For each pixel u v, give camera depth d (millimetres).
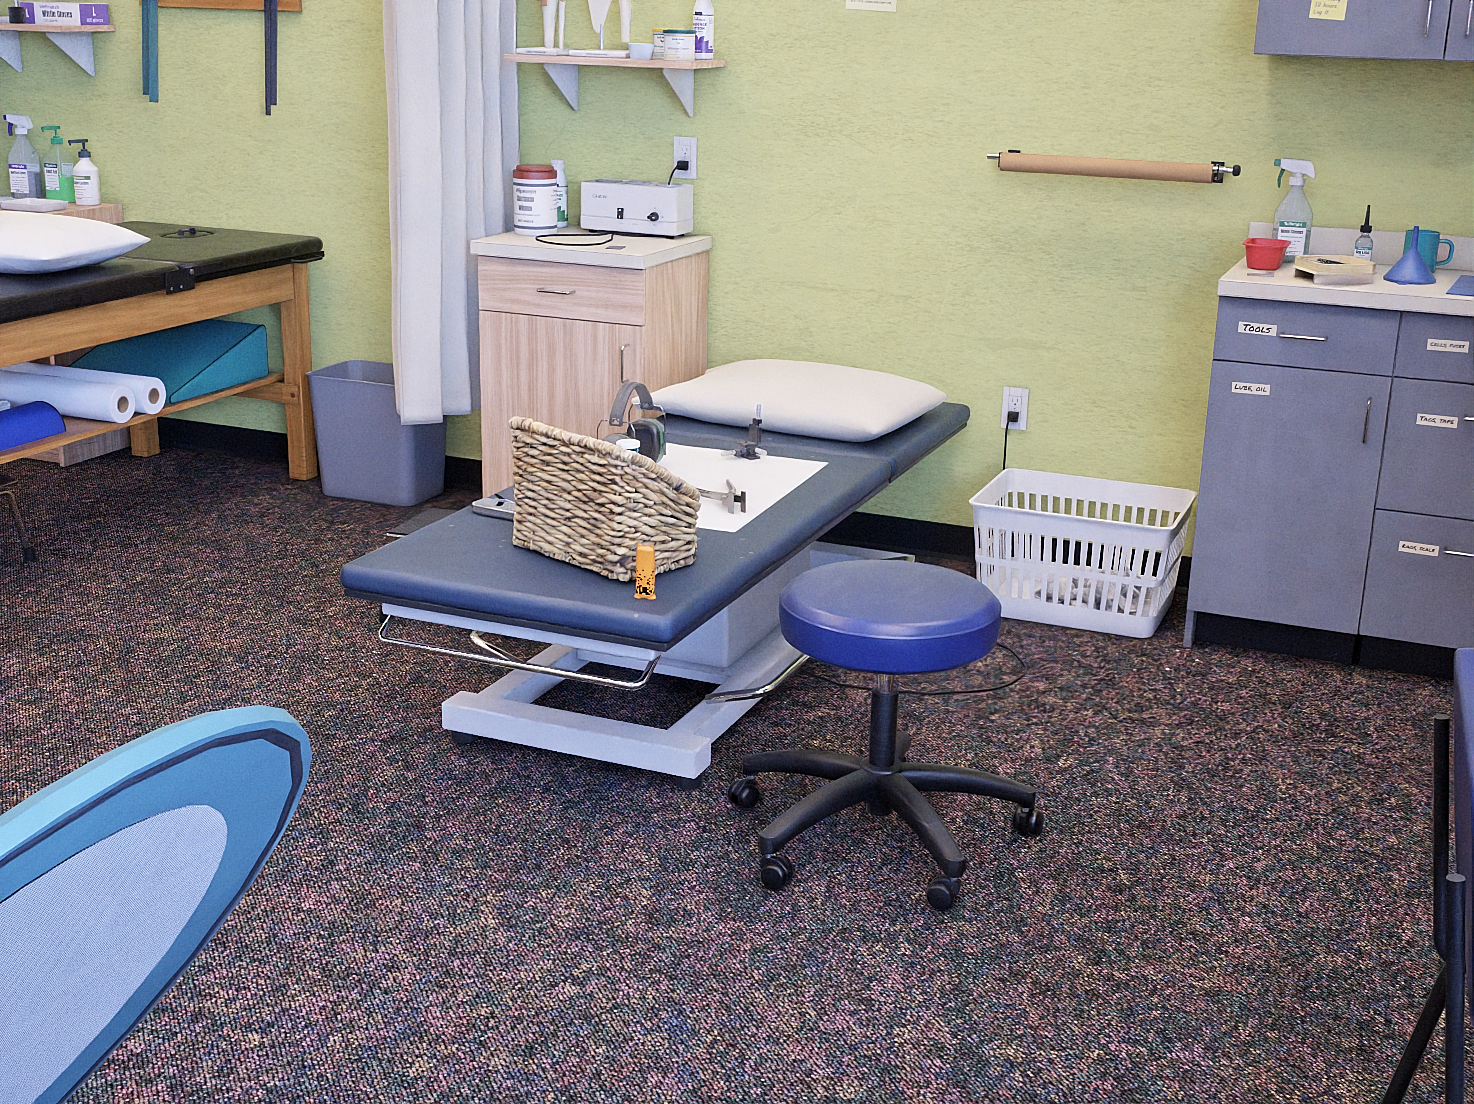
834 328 4985
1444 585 4093
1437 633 4128
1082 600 4606
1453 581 4083
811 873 3219
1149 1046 2713
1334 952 2995
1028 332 4773
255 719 1673
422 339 4913
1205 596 4318
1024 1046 2705
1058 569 4458
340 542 5044
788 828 3152
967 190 4734
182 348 5431
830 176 4871
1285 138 4391
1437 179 4283
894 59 4716
